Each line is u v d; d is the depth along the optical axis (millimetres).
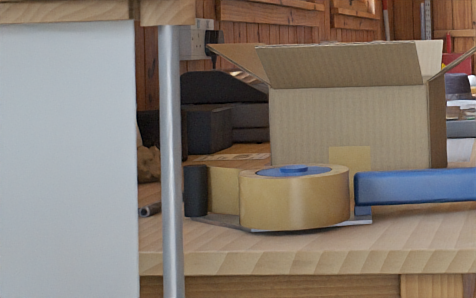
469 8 5406
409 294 811
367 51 1018
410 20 5437
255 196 882
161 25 563
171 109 561
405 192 950
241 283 843
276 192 874
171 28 563
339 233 878
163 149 560
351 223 916
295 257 812
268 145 1681
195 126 1563
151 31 1770
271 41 2652
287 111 1089
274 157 1088
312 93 1087
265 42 2588
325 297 835
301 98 1088
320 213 881
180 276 558
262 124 1710
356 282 833
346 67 1047
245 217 892
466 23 5404
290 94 1089
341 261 808
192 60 1989
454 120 1697
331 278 835
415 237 849
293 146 1086
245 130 1713
